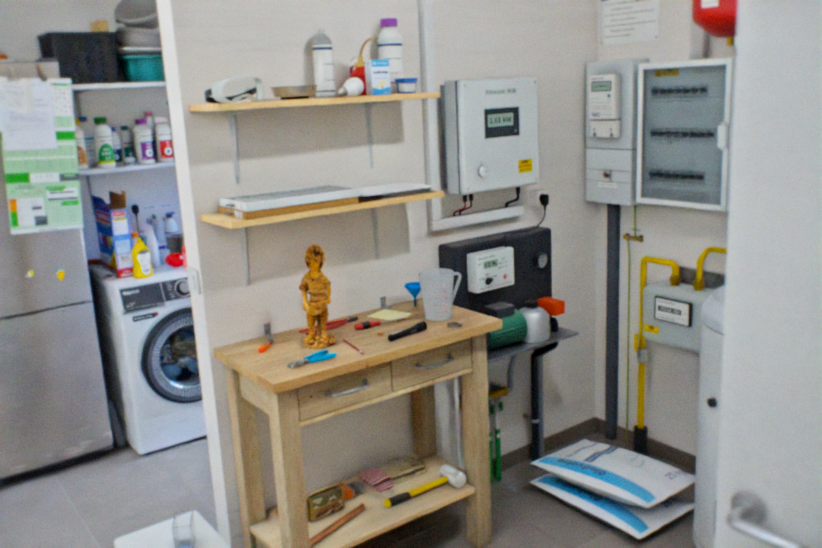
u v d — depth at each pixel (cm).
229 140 249.1
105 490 347.4
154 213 434.3
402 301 300.5
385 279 294.1
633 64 316.5
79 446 367.4
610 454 316.6
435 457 309.3
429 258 305.1
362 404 247.5
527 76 320.9
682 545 285.7
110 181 417.6
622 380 364.0
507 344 306.0
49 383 354.7
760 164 104.6
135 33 386.5
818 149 98.1
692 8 276.0
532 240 321.8
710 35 298.7
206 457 374.6
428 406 306.1
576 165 346.6
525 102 301.4
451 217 304.1
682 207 321.8
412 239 298.7
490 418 339.1
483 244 306.1
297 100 234.7
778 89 100.9
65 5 391.5
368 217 285.2
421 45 285.3
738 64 104.7
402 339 254.9
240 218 234.4
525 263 321.5
